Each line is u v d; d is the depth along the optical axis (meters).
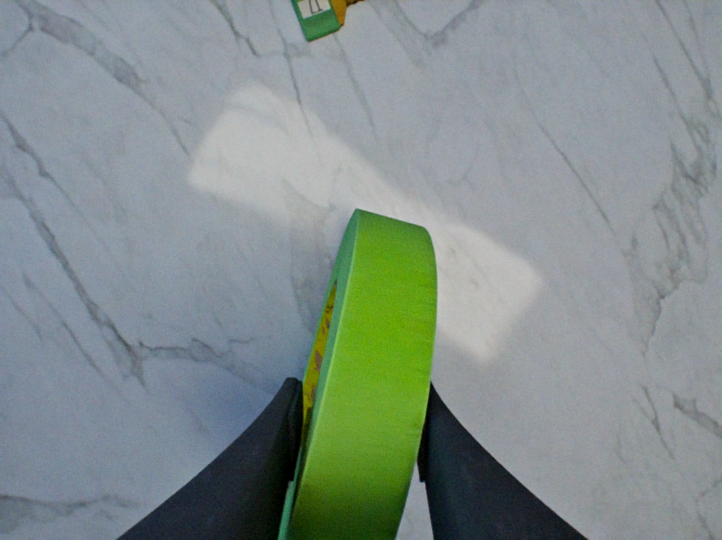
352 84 0.217
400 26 0.216
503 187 0.228
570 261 0.235
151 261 0.217
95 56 0.206
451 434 0.096
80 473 0.225
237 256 0.220
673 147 0.233
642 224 0.236
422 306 0.114
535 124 0.226
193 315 0.221
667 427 0.250
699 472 0.254
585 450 0.247
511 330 0.236
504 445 0.243
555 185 0.230
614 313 0.240
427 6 0.216
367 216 0.141
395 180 0.223
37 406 0.220
